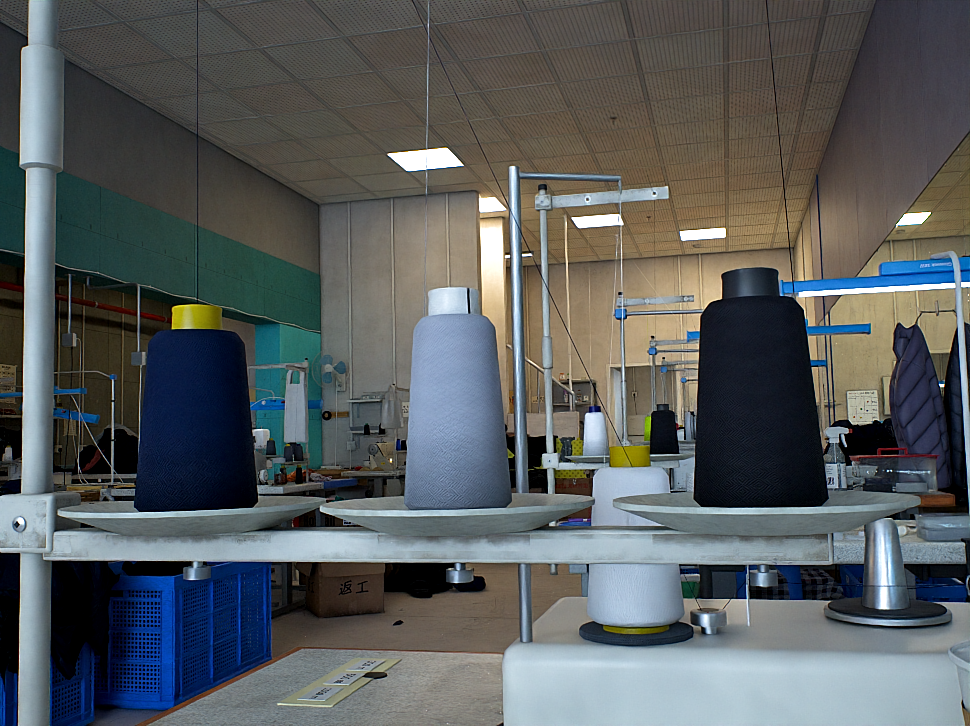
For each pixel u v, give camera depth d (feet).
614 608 1.917
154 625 11.963
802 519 1.252
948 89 13.569
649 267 45.264
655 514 1.341
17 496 1.722
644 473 1.952
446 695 2.616
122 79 22.317
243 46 20.659
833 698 1.757
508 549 1.504
